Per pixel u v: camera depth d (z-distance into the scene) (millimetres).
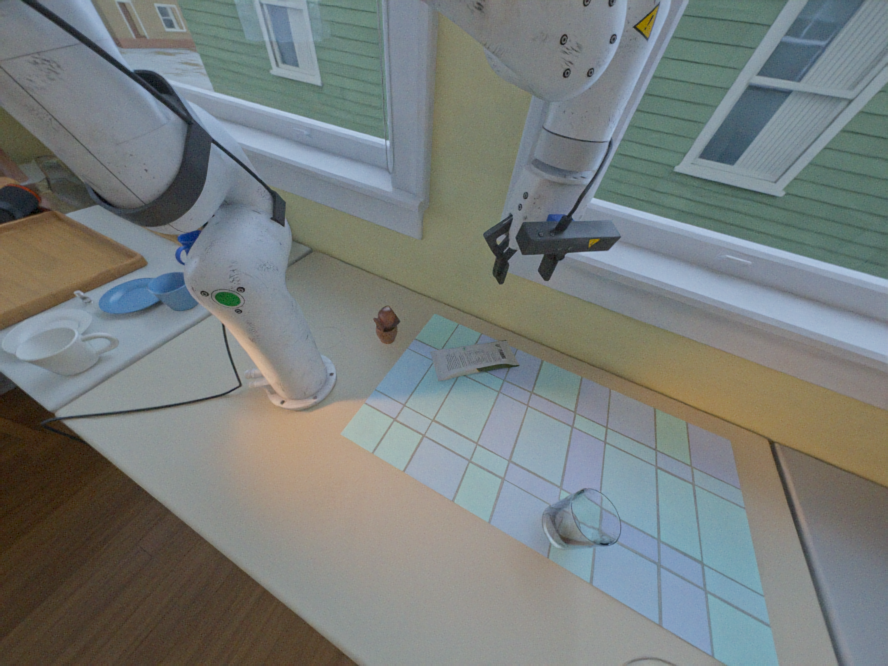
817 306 433
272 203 377
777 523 462
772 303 426
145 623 806
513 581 382
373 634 337
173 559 900
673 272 458
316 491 429
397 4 381
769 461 533
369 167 626
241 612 838
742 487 496
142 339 576
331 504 420
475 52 386
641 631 361
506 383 590
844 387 438
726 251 451
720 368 523
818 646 368
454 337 660
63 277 656
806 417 511
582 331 608
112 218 842
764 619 380
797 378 474
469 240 587
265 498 417
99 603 822
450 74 415
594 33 185
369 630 339
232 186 328
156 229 259
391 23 398
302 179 666
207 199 267
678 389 595
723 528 448
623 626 363
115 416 472
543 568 394
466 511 431
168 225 257
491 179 487
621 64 241
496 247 394
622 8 183
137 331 587
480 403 553
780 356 450
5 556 867
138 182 227
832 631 385
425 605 358
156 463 433
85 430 453
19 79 174
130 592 843
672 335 523
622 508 453
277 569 367
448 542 403
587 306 563
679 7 325
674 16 330
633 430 546
